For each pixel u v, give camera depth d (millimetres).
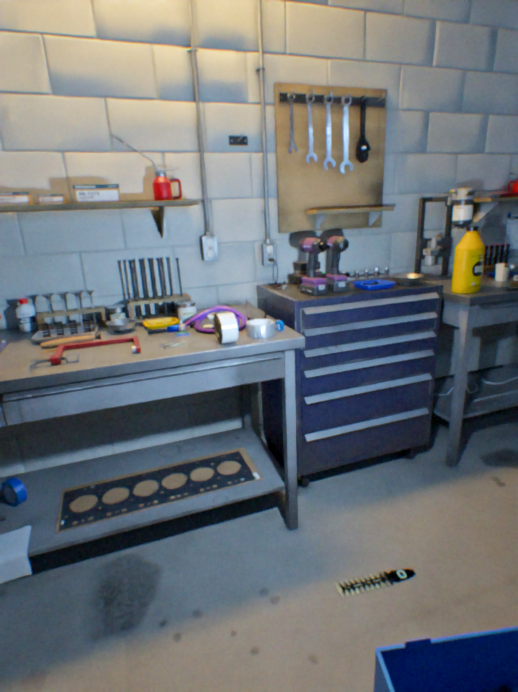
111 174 1769
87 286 1857
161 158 1817
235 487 1737
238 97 1855
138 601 1463
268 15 1805
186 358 1367
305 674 1207
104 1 1602
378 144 2118
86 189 1601
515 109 2358
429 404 2077
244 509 1900
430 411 2092
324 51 1924
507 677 1131
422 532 1718
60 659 1280
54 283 1809
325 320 1744
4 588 1541
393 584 1485
